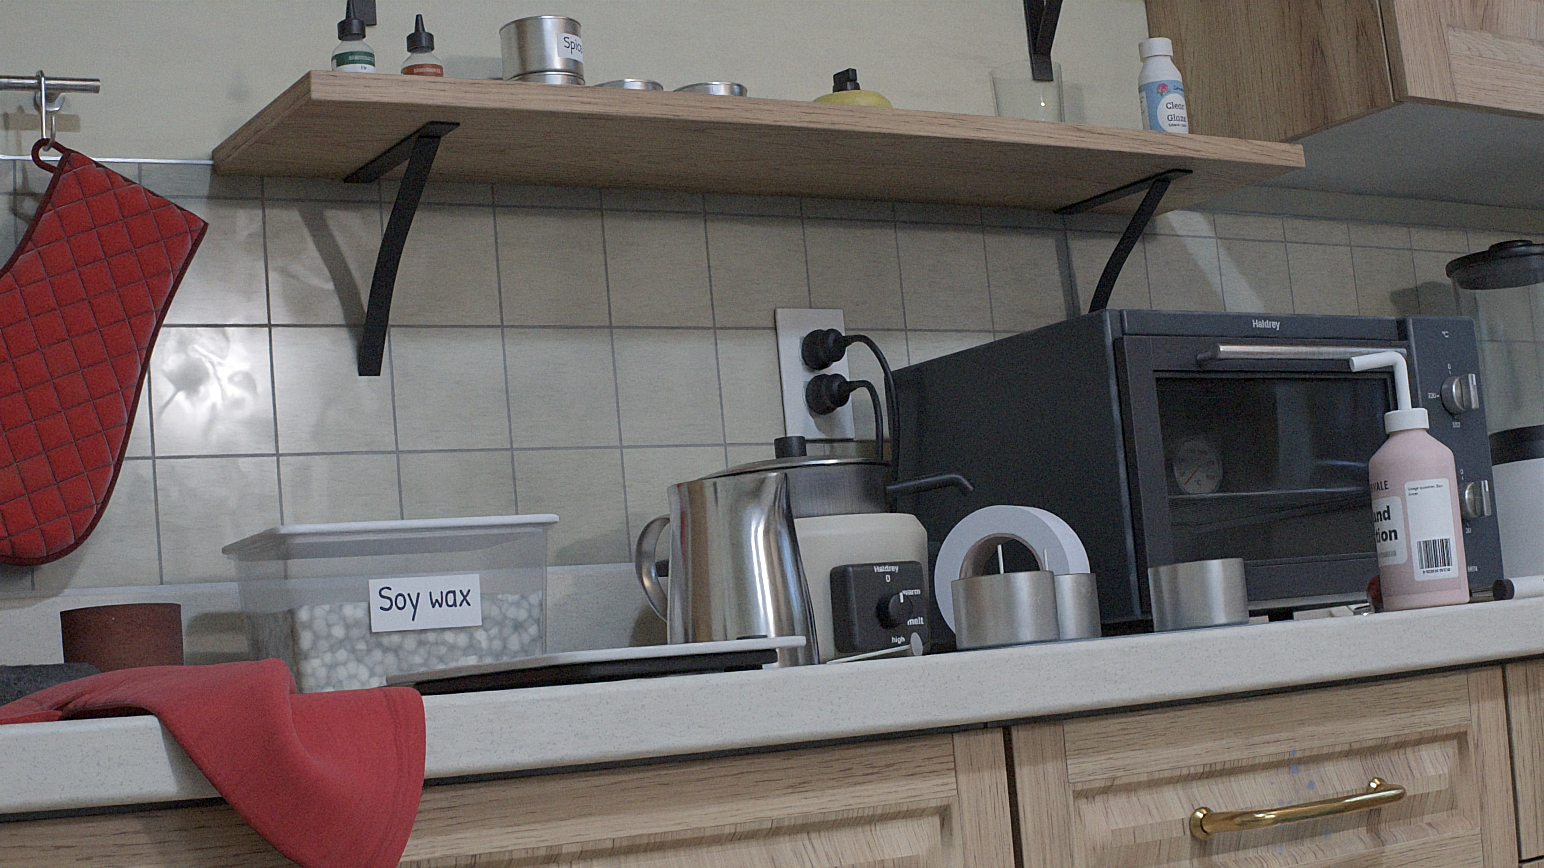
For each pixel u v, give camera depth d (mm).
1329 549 1788
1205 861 1392
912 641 1337
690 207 1947
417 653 1536
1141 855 1360
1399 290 2419
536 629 1582
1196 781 1396
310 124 1606
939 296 2077
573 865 1162
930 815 1285
